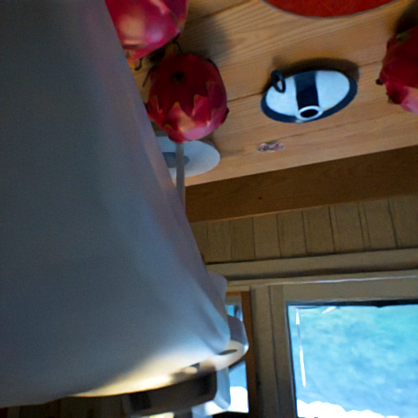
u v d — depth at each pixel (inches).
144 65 15.98
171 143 22.54
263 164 28.48
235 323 3.84
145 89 17.79
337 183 42.58
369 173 41.37
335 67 16.68
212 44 14.84
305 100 17.79
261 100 18.19
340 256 40.95
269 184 46.06
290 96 18.52
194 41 14.62
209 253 48.33
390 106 20.38
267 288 45.60
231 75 16.95
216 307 2.34
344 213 42.23
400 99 14.02
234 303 47.79
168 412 4.96
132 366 2.49
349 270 40.20
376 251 39.57
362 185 41.36
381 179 40.68
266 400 42.36
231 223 48.11
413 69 12.92
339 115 21.17
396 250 38.78
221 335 2.50
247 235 46.47
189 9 13.01
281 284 44.70
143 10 8.87
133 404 5.02
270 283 42.88
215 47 15.02
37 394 2.64
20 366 2.00
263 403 42.47
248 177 47.52
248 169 29.45
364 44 15.21
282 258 44.16
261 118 21.15
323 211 43.28
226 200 48.00
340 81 17.39
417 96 13.55
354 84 17.19
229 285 44.88
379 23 14.06
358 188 41.45
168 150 23.54
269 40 14.74
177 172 22.16
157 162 3.90
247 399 41.32
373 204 41.17
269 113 19.77
